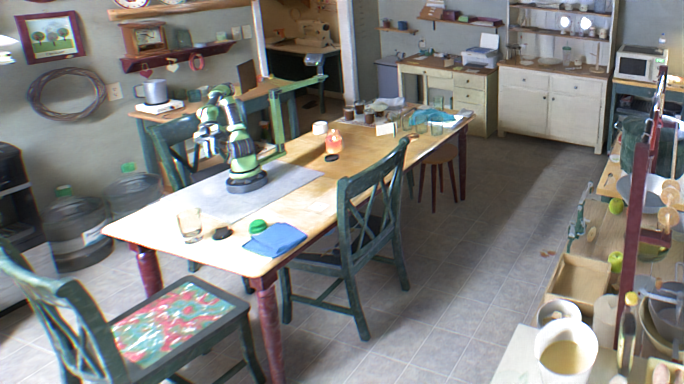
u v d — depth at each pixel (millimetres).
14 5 2371
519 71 4423
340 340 2229
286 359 2112
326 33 5031
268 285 1790
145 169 3064
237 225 1932
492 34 4830
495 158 4212
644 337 1464
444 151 3351
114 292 2422
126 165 2775
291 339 2217
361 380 2037
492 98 4649
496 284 2663
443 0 4932
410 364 2129
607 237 1960
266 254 1768
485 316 2431
